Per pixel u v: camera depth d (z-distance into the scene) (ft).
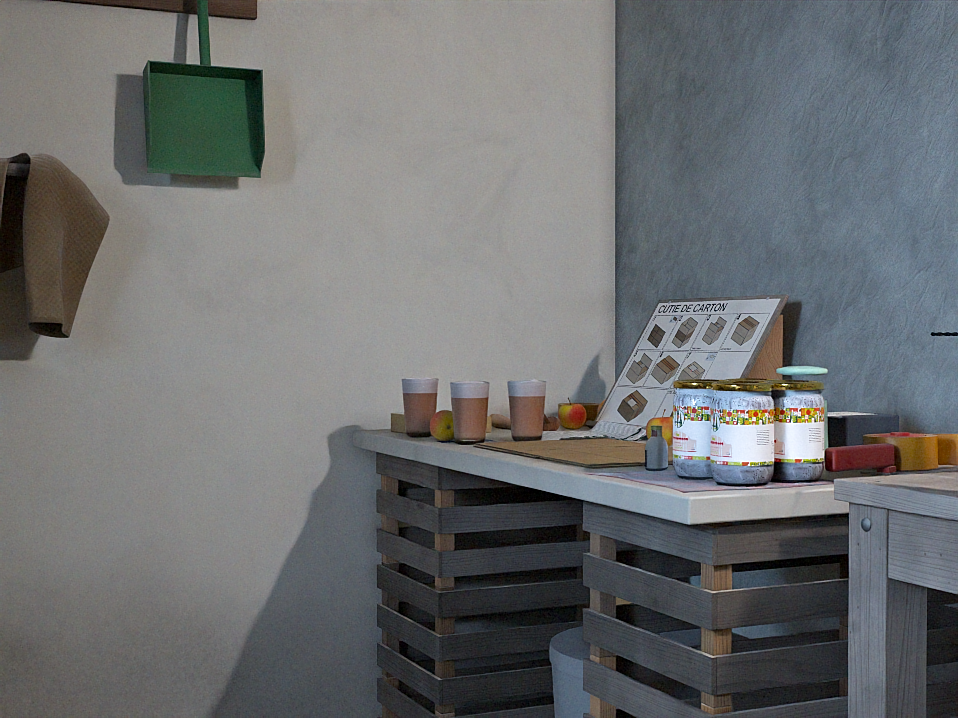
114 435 8.849
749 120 8.796
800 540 5.899
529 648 8.748
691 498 5.594
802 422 6.032
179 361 9.017
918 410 7.409
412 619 9.599
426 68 9.712
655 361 9.007
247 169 8.937
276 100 9.256
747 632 8.883
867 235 7.771
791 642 7.262
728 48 9.001
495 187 9.961
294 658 9.394
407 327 9.694
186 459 9.050
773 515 5.767
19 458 8.605
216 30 9.073
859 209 7.831
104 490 8.830
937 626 6.844
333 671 9.516
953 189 7.151
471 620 9.955
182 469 9.040
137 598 8.934
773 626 8.626
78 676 8.786
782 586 5.864
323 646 9.481
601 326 10.361
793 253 8.394
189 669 9.089
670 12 9.644
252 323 9.219
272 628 9.324
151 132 8.559
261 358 9.250
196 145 8.818
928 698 6.224
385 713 9.448
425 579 9.634
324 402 9.446
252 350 9.223
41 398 8.653
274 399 9.295
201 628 9.117
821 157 8.137
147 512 8.950
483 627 9.997
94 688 8.830
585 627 6.726
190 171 8.777
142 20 8.867
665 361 8.896
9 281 8.557
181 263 9.008
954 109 7.138
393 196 9.628
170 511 9.013
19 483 8.608
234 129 8.945
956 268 7.138
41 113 8.616
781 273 8.507
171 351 8.993
